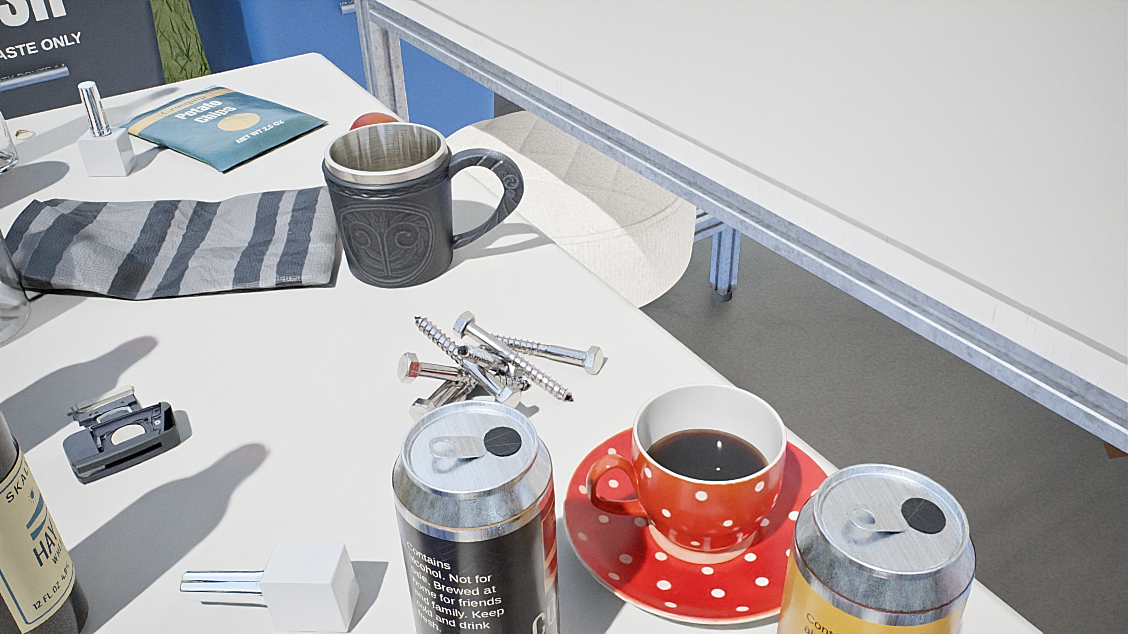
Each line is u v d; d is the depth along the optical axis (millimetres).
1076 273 580
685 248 1284
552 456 621
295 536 571
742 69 748
